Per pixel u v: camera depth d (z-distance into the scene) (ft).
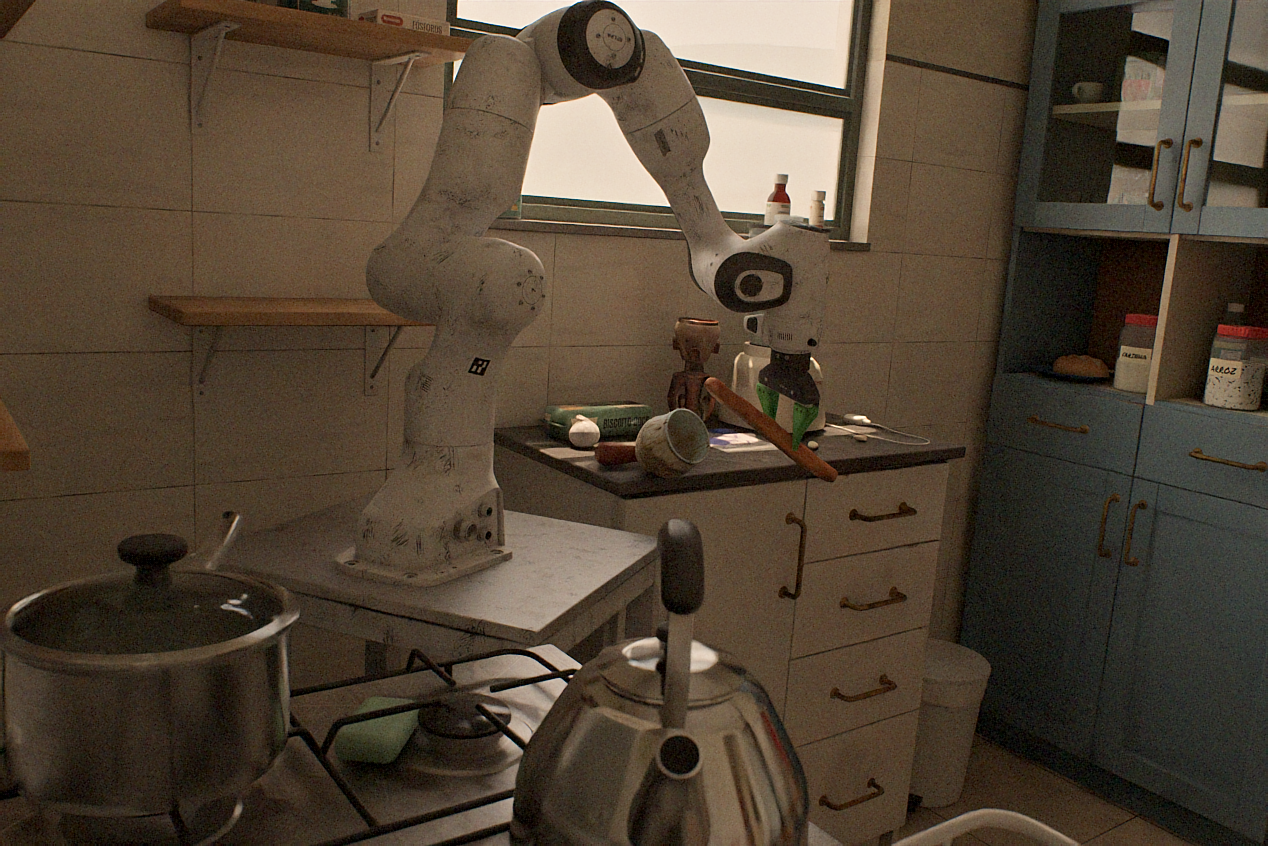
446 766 2.528
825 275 4.944
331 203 5.274
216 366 5.096
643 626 4.668
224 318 4.408
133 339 4.860
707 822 1.754
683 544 1.857
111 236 4.729
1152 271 8.568
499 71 4.049
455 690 2.958
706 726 1.829
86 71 4.553
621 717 1.841
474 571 4.089
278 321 4.540
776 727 1.943
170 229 4.866
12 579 4.747
